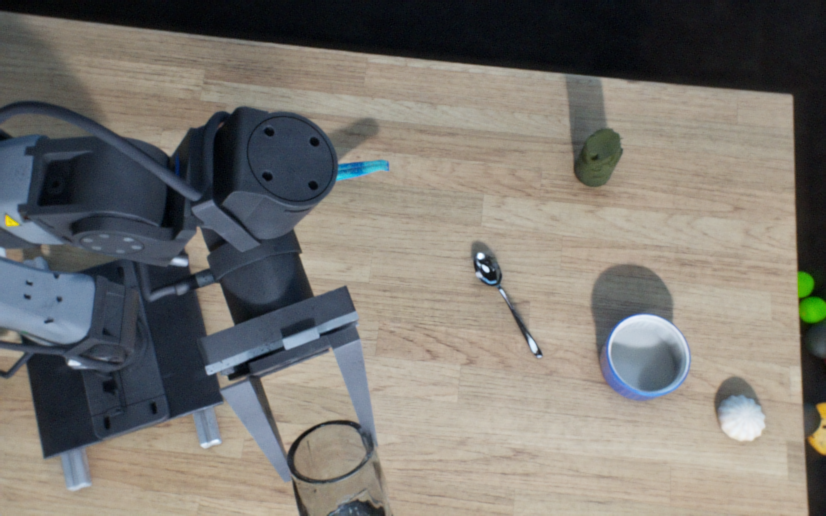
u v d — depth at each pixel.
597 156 1.018
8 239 0.571
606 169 1.037
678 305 1.041
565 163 1.095
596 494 0.971
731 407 0.984
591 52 2.063
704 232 1.070
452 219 1.069
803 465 0.987
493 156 1.096
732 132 1.112
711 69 2.054
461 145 1.100
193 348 0.986
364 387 0.595
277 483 0.968
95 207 0.535
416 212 1.071
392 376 1.007
